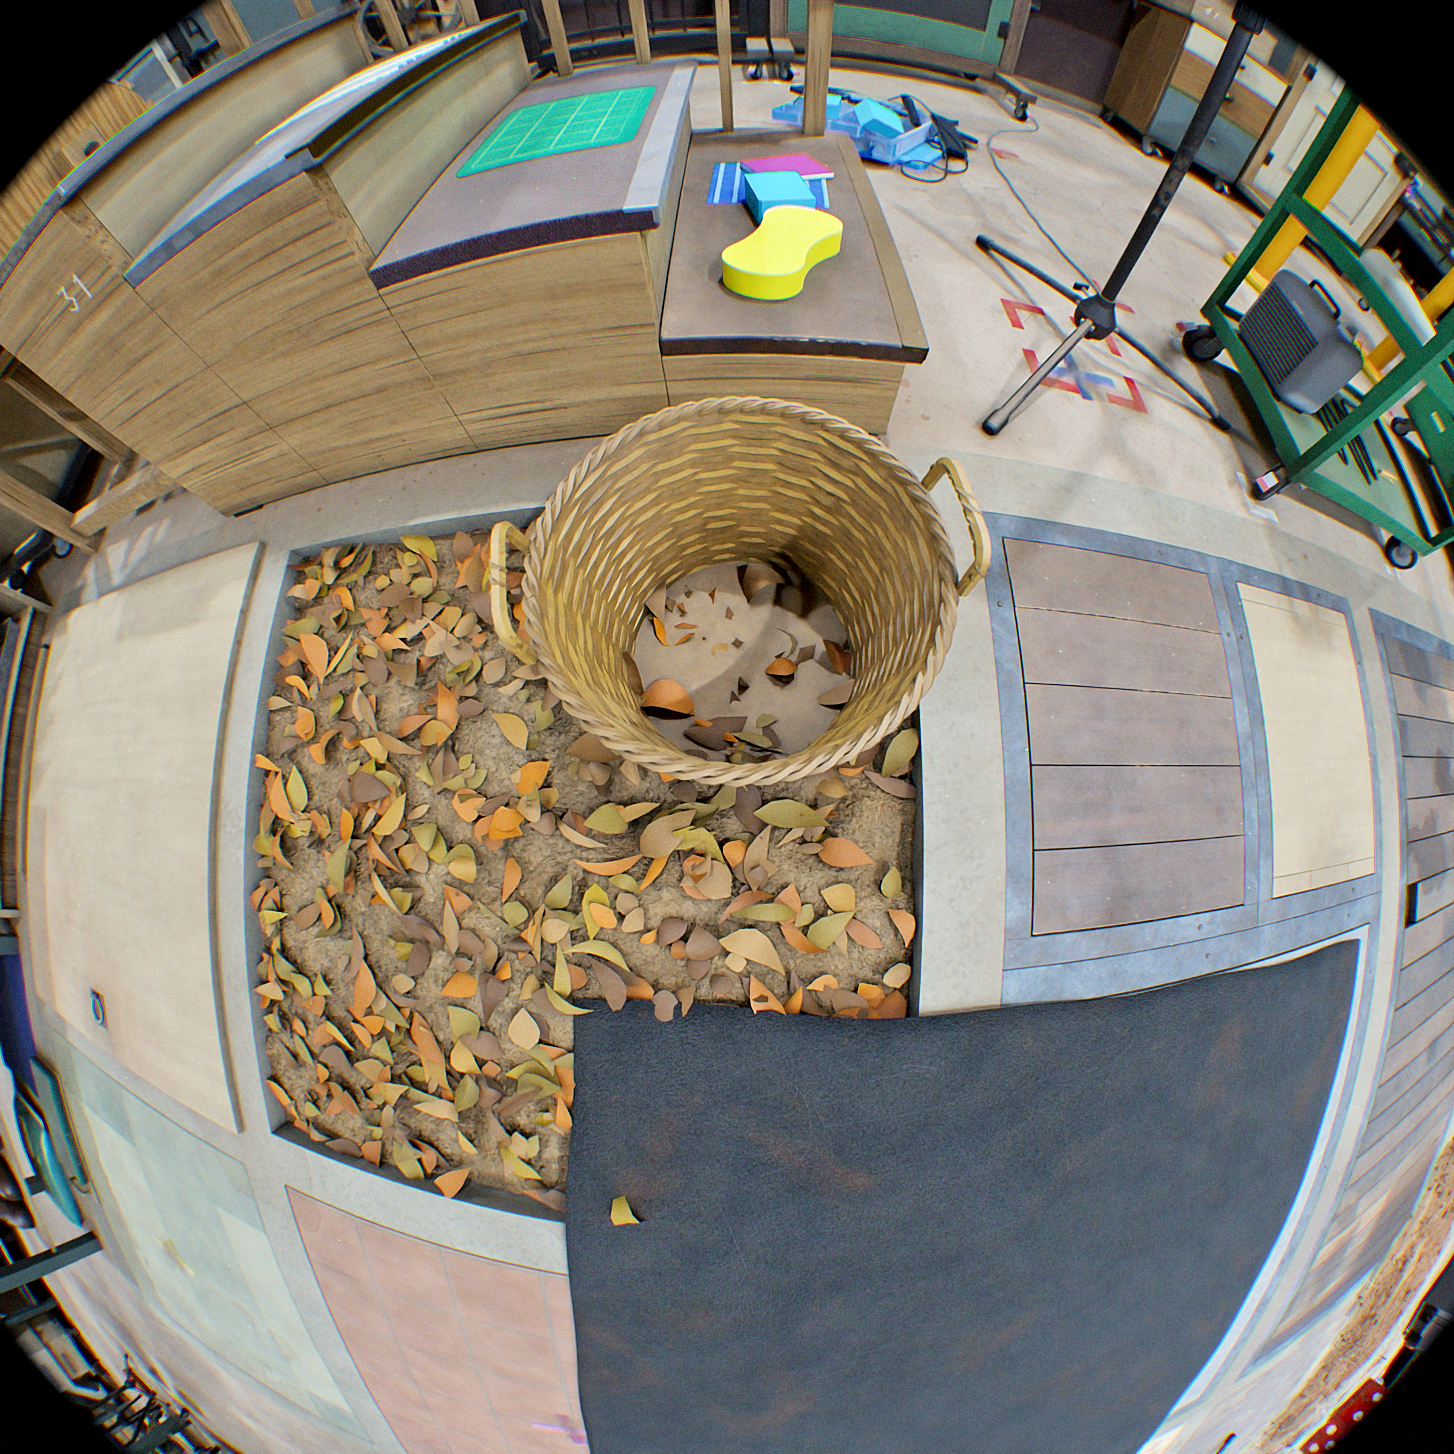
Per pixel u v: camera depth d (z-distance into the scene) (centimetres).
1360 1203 41.7
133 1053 57.1
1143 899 58.9
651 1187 55.3
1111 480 67.7
